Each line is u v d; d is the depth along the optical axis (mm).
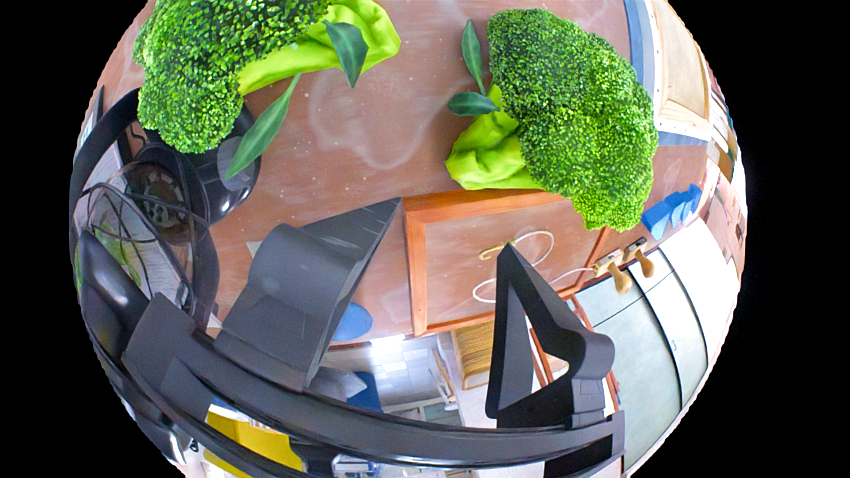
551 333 77
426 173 218
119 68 69
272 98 159
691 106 191
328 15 81
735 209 1255
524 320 107
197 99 62
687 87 166
